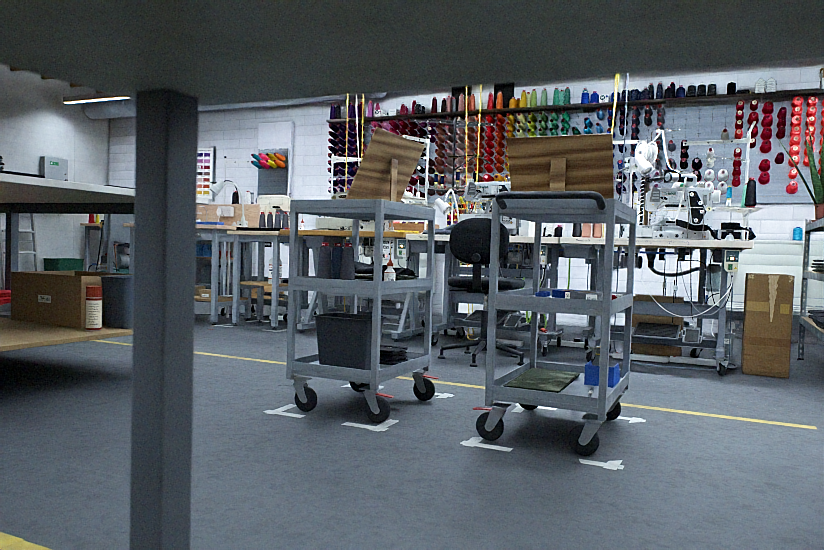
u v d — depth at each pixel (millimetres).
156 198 543
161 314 544
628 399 3054
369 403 2494
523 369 2704
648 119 5688
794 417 2805
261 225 5603
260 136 7547
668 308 4121
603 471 2019
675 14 338
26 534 1463
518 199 2209
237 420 2469
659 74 5799
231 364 3617
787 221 5417
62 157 8027
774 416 2811
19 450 2039
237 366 3564
